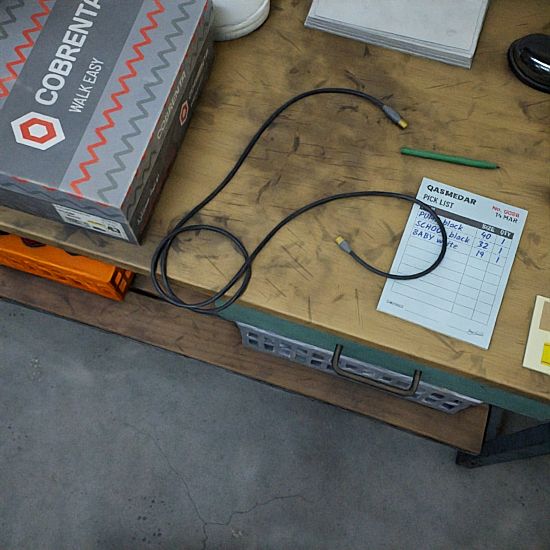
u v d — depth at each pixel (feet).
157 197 3.036
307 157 3.149
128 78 2.773
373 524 5.241
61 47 2.820
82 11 2.883
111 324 5.080
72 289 5.174
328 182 3.104
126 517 5.248
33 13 2.875
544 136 3.191
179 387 5.590
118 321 5.088
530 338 2.845
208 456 5.402
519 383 2.789
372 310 2.891
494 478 5.367
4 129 2.684
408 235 2.992
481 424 4.845
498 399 3.060
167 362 5.662
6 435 5.456
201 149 3.160
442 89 3.280
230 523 5.235
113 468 5.369
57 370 5.636
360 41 3.374
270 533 5.213
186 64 2.866
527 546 5.206
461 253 2.964
